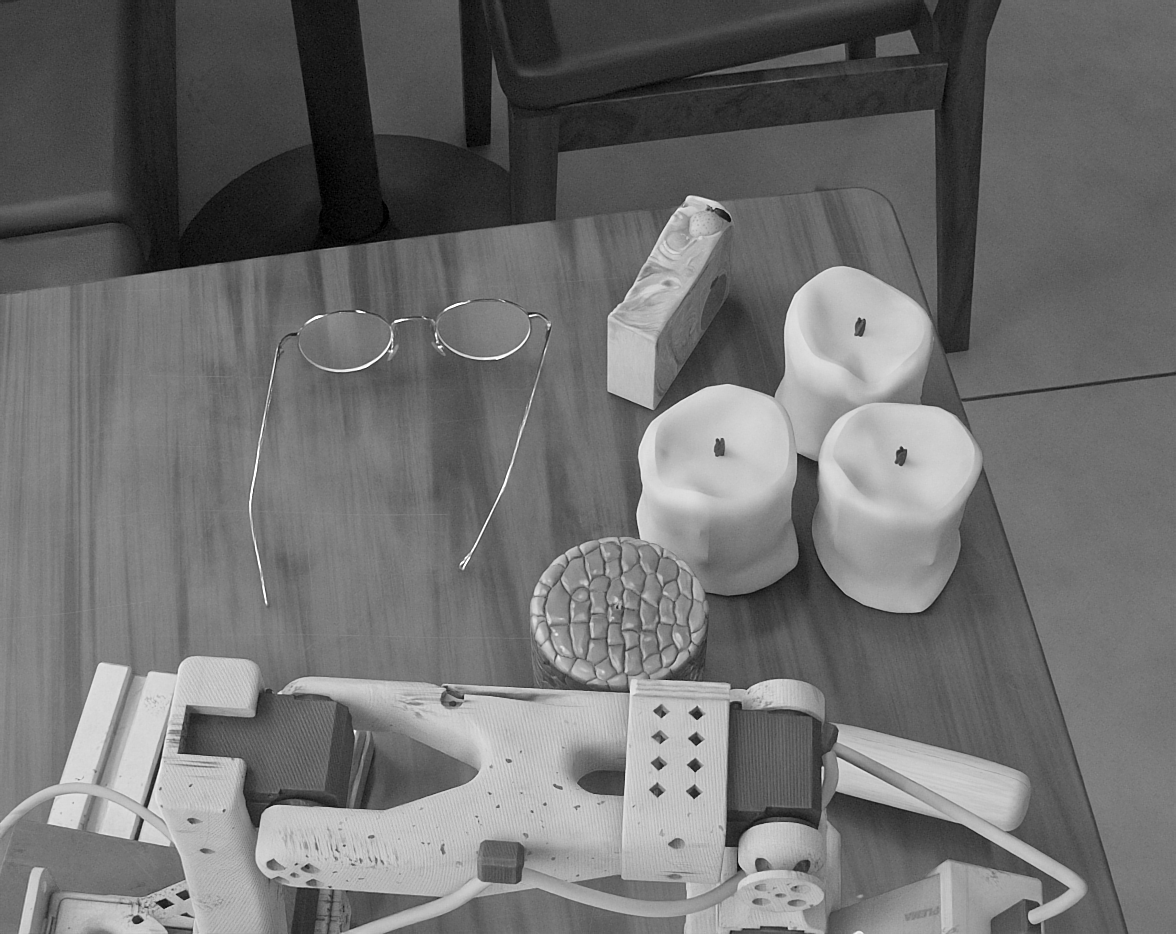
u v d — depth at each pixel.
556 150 1.620
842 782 0.833
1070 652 1.755
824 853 0.530
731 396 0.890
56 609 0.915
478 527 0.940
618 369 0.964
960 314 1.913
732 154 2.129
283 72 2.220
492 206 2.059
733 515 0.860
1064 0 2.286
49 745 0.872
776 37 1.594
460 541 0.935
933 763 0.817
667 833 0.523
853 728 0.842
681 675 0.814
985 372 1.947
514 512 0.944
